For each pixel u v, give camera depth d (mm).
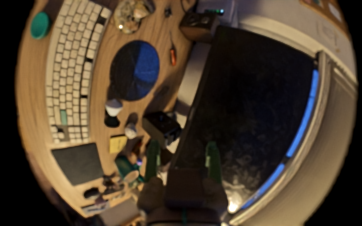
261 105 200
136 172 334
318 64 225
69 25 89
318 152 153
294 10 238
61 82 105
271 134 179
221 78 257
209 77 274
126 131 313
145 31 283
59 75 98
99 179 241
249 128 211
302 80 140
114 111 233
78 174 152
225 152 236
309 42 234
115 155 314
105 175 272
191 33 386
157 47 350
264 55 199
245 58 225
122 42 236
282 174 270
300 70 143
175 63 434
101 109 237
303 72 137
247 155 205
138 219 370
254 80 213
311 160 169
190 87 556
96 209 174
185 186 58
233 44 242
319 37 164
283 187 243
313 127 207
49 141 76
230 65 246
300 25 234
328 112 154
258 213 257
